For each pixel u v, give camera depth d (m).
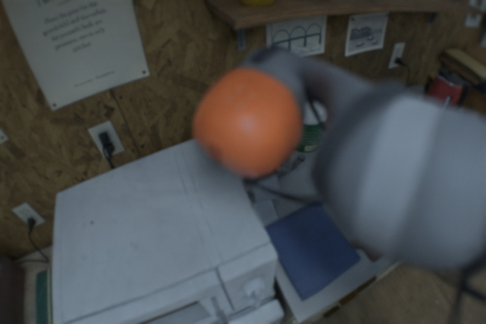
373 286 1.395
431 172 0.134
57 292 0.396
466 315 1.173
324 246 0.653
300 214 0.707
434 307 1.252
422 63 1.054
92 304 0.386
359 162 0.167
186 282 0.416
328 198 0.202
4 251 0.737
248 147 0.248
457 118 0.140
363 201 0.168
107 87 0.573
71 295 0.394
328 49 0.784
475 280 1.298
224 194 0.525
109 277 0.419
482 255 0.135
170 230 0.478
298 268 0.620
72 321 0.372
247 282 0.467
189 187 0.541
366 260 0.623
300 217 0.704
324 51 0.784
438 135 0.137
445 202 0.128
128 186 0.551
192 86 0.685
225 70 0.694
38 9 0.373
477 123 0.137
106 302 0.390
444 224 0.129
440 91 0.837
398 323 1.235
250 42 0.662
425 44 0.962
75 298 0.391
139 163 0.593
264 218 0.707
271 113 0.252
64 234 0.476
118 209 0.513
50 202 0.714
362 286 0.666
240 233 0.469
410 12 0.793
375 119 0.166
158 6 0.498
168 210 0.507
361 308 1.323
